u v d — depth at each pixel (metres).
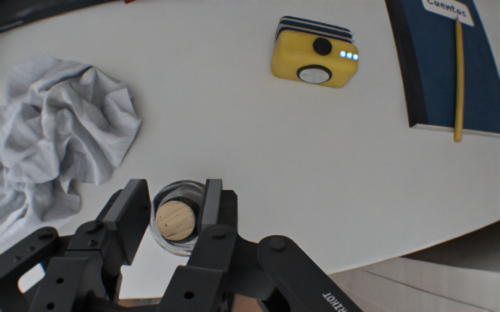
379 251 0.215
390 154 0.231
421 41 0.243
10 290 0.068
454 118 0.231
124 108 0.211
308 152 0.225
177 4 0.241
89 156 0.206
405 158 0.231
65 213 0.189
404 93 0.243
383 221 0.220
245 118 0.226
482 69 0.247
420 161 0.232
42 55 0.204
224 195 0.125
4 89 0.192
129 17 0.235
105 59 0.226
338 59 0.198
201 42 0.235
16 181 0.171
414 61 0.237
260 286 0.088
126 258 0.107
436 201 0.227
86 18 0.232
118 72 0.225
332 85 0.227
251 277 0.087
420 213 0.224
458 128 0.222
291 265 0.080
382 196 0.224
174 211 0.111
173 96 0.224
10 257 0.074
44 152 0.183
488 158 0.241
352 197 0.221
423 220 0.223
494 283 0.226
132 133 0.200
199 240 0.090
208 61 0.232
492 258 0.273
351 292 0.647
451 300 0.296
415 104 0.229
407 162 0.231
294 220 0.215
